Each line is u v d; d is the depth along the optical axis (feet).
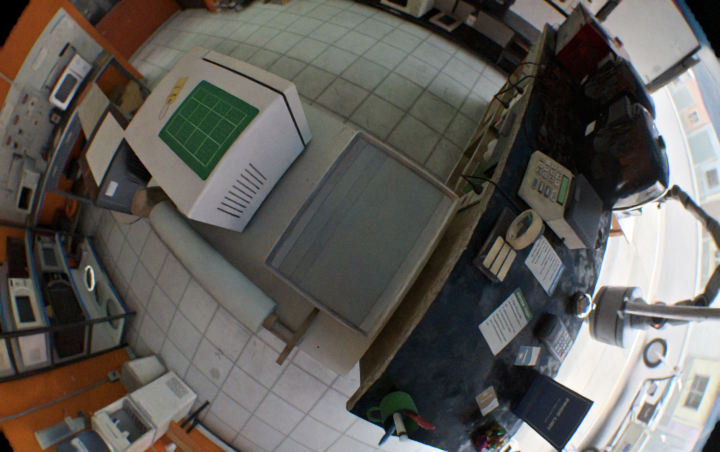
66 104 2.017
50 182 2.374
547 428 1.056
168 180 1.242
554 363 1.517
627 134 0.875
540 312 1.567
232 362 4.548
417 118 5.137
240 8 5.489
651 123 0.678
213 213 1.463
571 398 1.039
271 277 2.043
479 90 5.288
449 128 5.129
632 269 4.874
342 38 5.403
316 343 1.993
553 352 1.445
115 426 1.668
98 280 4.186
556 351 1.436
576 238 1.406
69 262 3.926
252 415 4.412
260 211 2.097
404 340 1.549
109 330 4.061
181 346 4.538
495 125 3.089
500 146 2.109
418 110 5.161
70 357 2.086
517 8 3.572
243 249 2.062
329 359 1.980
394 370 1.523
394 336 2.029
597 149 1.267
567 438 0.807
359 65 5.285
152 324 4.562
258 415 4.418
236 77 1.320
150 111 1.302
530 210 1.375
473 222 1.664
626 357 4.503
